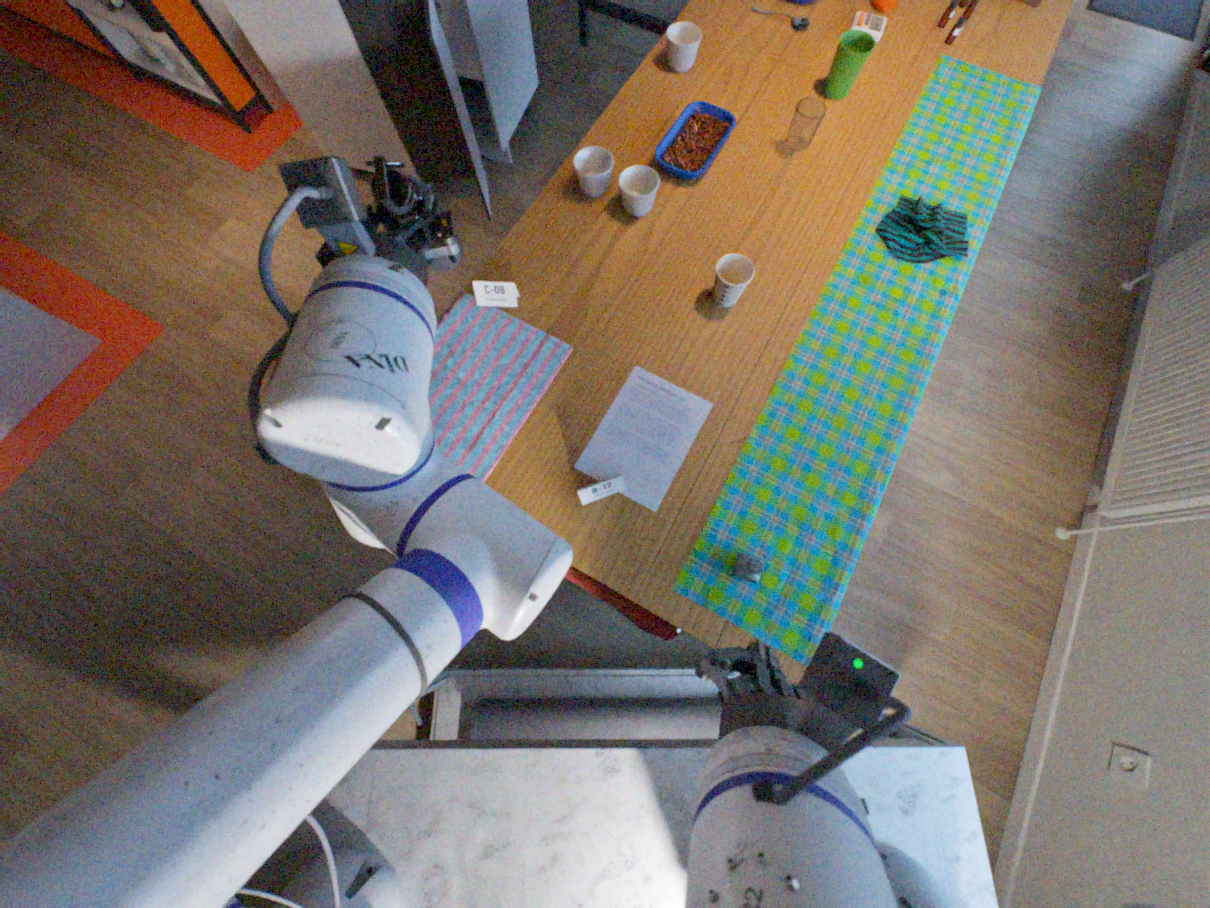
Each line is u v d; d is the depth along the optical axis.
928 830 0.681
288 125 2.348
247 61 2.175
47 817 0.184
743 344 0.869
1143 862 1.099
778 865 0.192
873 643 1.584
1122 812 1.182
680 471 0.793
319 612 1.623
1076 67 2.452
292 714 0.231
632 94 1.074
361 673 0.260
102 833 0.178
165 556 1.686
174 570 1.670
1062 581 1.644
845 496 0.778
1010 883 1.330
